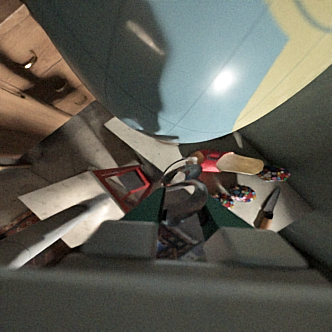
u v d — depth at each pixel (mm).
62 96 734
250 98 58
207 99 56
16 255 190
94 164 1199
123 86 56
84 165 1195
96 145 1162
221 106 61
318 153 223
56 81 644
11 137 765
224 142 330
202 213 53
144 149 319
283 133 238
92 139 1148
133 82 52
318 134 195
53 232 254
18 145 849
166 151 324
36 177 1188
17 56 482
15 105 625
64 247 1371
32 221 1279
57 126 912
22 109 662
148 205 51
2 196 1205
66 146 1146
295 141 234
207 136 104
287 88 58
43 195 356
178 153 327
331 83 138
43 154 1147
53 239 252
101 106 1094
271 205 373
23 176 1177
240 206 376
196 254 1517
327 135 187
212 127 83
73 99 797
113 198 383
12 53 467
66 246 1370
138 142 314
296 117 196
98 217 383
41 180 1197
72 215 315
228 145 332
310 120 185
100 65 50
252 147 338
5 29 407
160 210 52
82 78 69
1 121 651
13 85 552
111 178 1241
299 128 208
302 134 213
